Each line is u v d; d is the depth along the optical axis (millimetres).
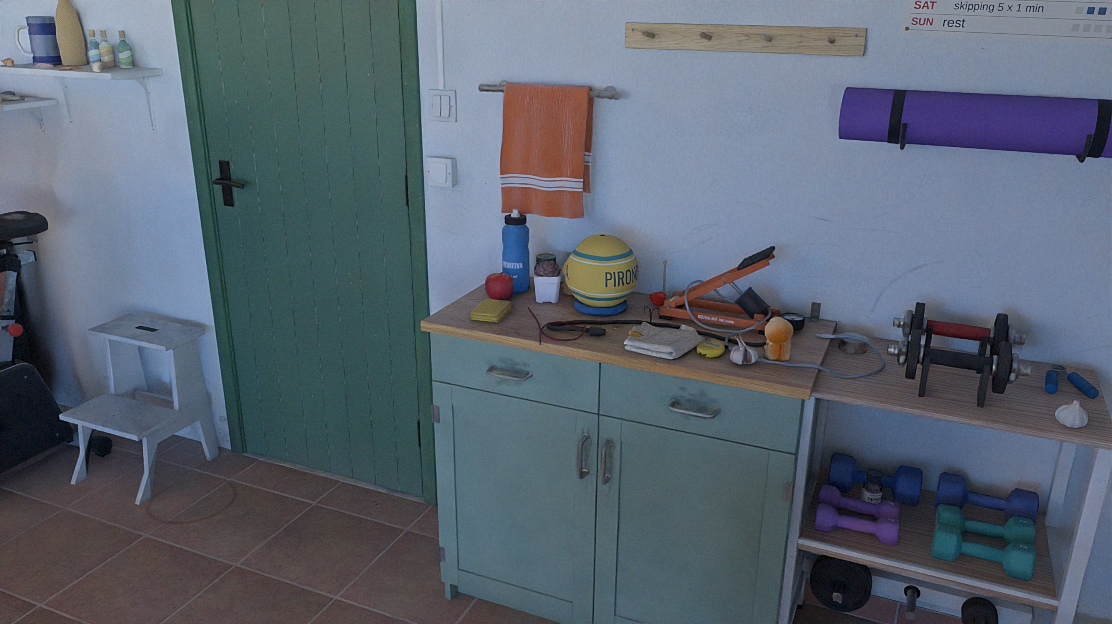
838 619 2371
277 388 3024
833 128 2019
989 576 1859
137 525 2758
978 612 2030
